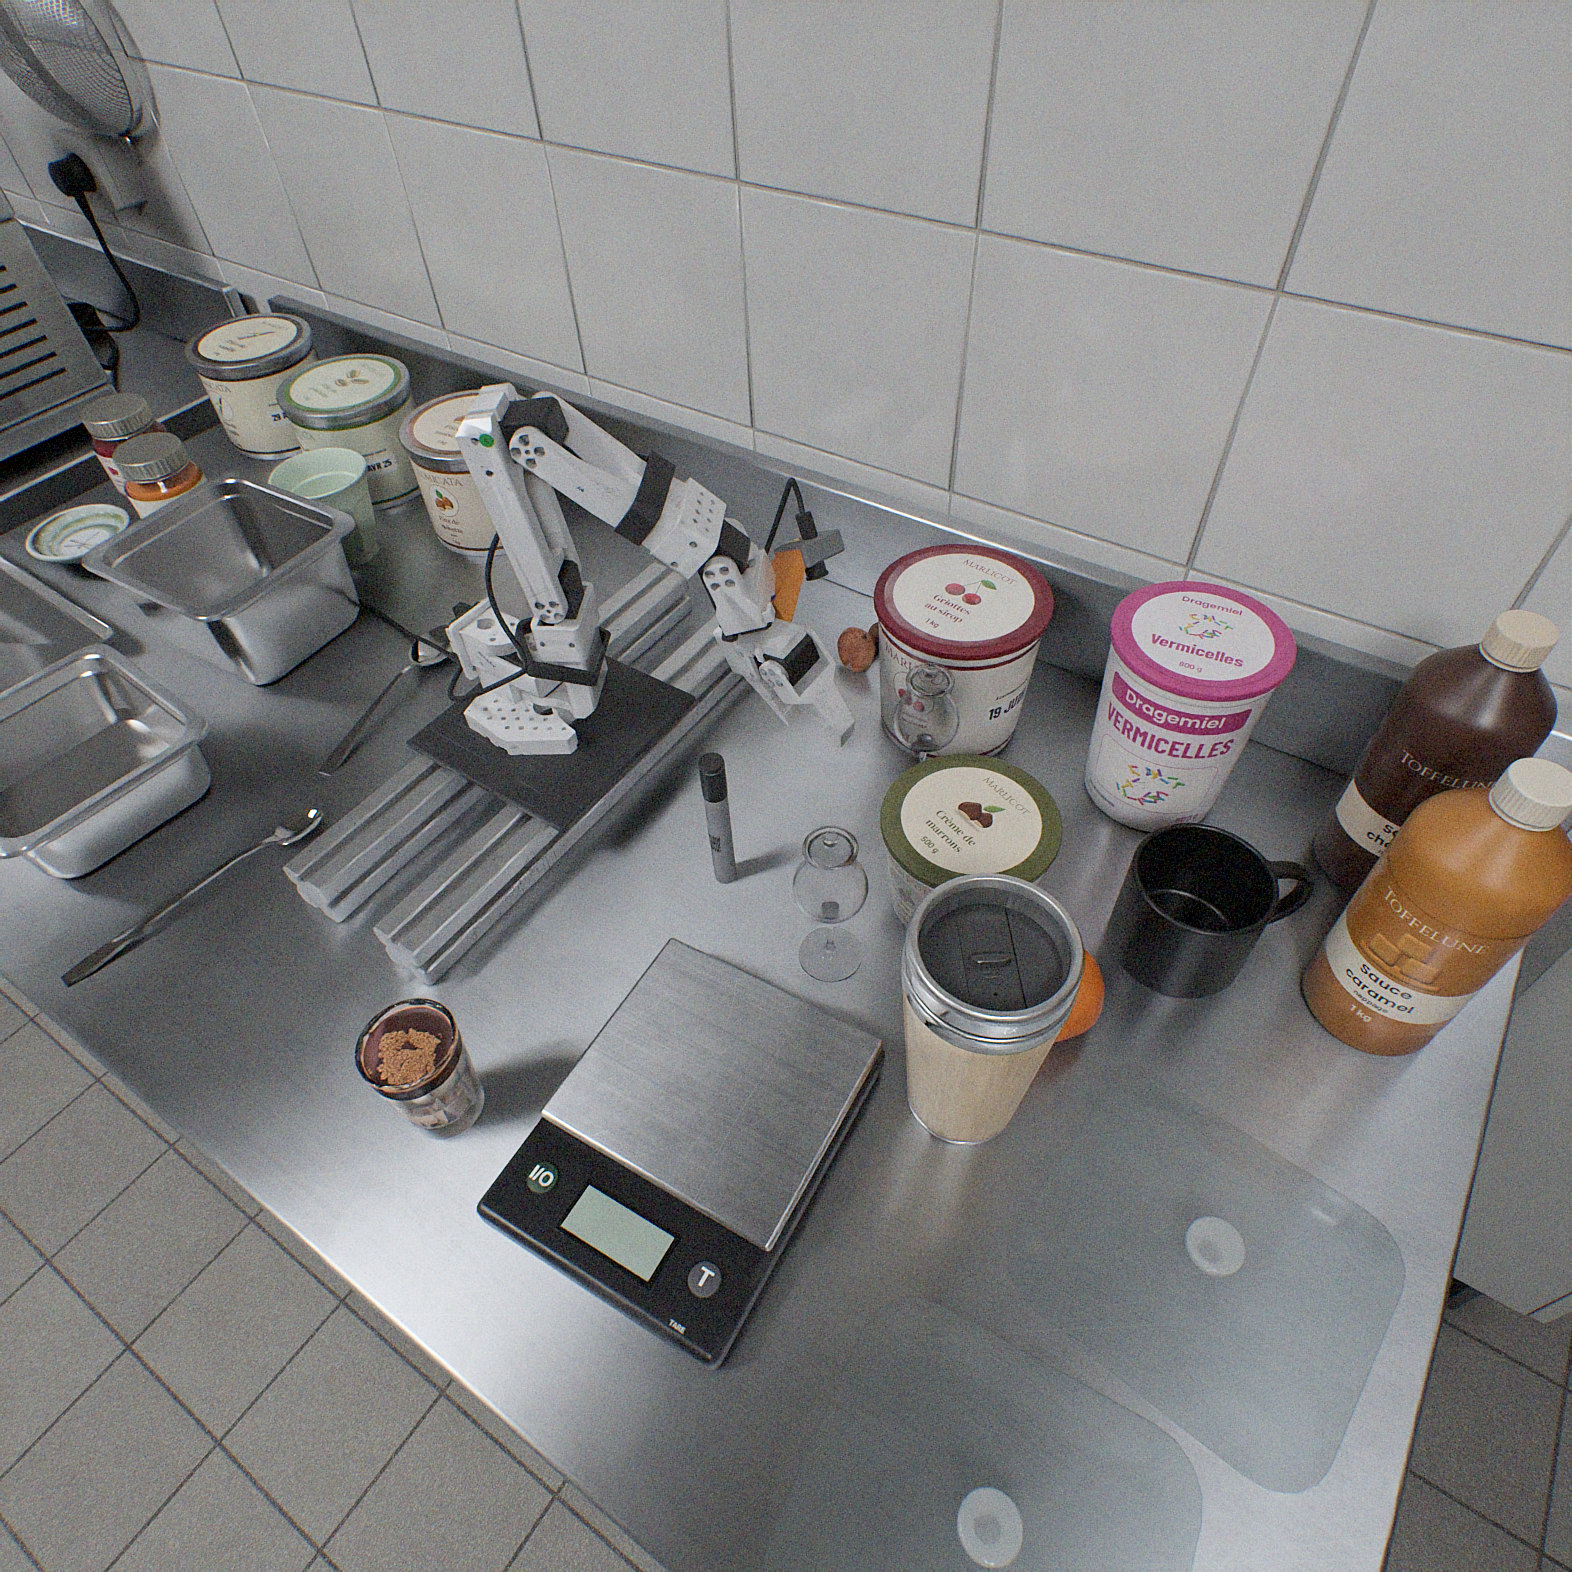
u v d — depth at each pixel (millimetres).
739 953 685
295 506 898
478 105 857
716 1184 548
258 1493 1244
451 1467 1255
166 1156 1531
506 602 949
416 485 1066
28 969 696
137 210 1262
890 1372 516
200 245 1233
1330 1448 489
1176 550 758
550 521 656
